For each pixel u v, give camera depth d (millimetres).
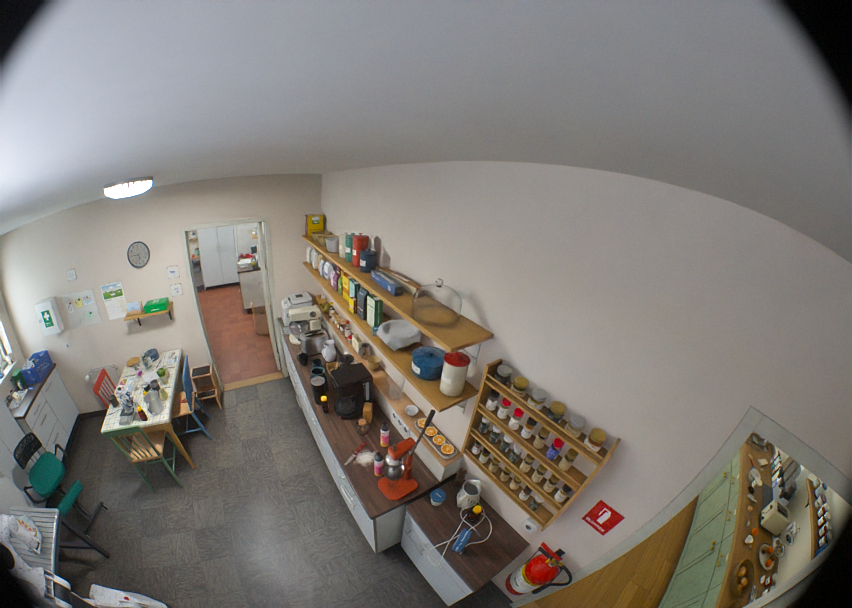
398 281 1514
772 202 189
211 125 407
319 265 2625
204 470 1920
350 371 1798
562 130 388
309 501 1938
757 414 304
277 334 3152
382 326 1521
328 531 1713
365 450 1595
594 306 738
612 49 121
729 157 177
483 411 1123
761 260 297
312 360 2408
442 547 1048
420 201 1376
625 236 617
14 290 806
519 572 925
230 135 531
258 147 772
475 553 1013
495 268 1053
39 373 1047
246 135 563
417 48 198
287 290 3033
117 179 744
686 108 145
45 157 148
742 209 317
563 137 429
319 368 2060
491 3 112
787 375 237
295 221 2779
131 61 97
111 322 1849
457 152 861
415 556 1374
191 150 613
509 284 1009
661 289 553
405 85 304
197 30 104
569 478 790
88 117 142
